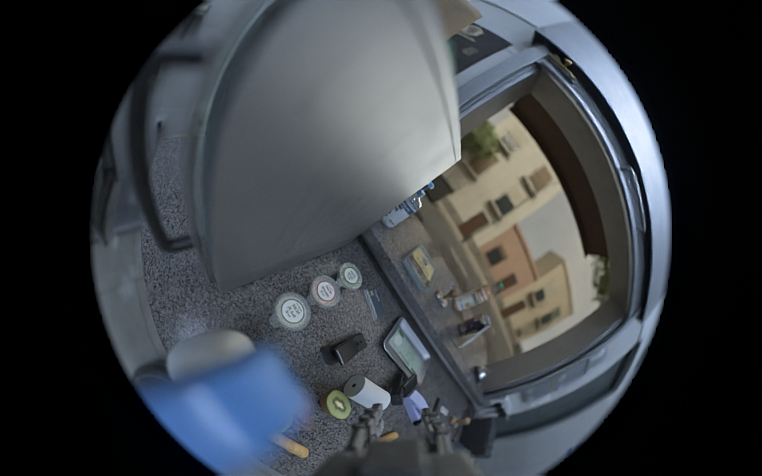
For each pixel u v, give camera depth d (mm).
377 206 260
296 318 219
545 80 165
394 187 219
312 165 88
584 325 239
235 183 58
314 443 98
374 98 64
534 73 167
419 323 498
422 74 57
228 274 130
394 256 457
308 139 68
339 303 334
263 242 131
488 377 452
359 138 89
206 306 132
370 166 130
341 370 239
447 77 64
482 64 239
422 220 4729
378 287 459
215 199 54
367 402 187
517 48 149
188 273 127
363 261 472
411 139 122
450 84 71
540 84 197
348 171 119
